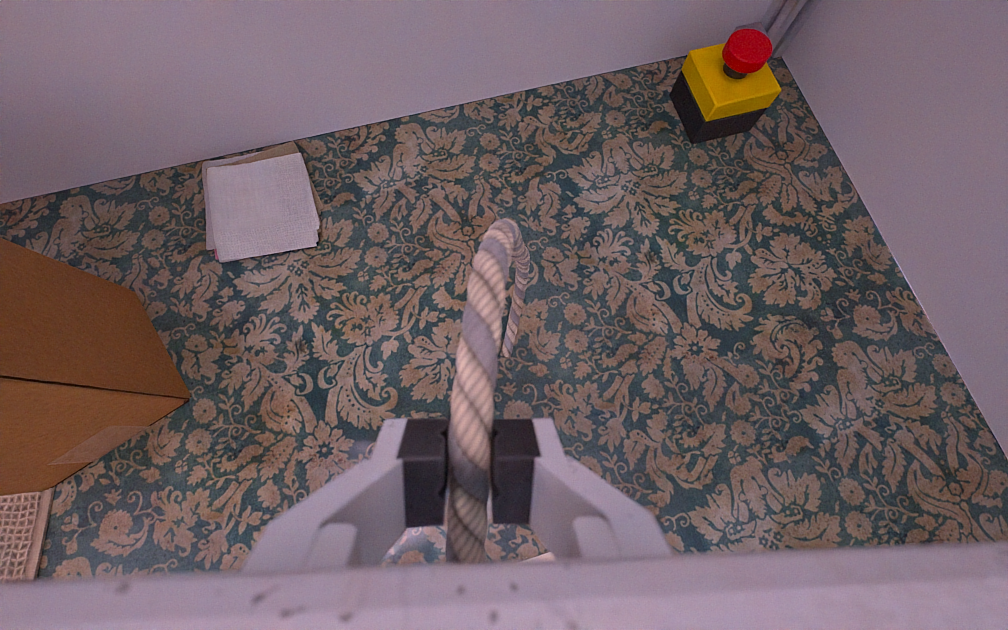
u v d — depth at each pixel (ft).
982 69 0.976
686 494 1.102
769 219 1.323
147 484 1.101
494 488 0.288
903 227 1.238
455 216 1.319
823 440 1.141
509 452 0.272
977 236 1.068
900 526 1.084
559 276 1.266
